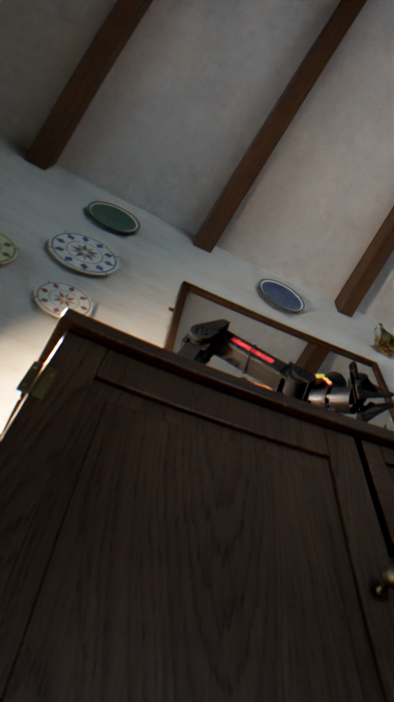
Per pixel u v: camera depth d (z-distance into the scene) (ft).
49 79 6.377
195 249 6.888
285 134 7.530
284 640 1.222
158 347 2.148
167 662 0.992
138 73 6.742
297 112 7.538
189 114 7.044
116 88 6.677
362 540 1.781
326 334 6.816
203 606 1.197
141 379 1.945
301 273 7.941
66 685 0.822
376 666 1.282
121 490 1.413
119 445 1.577
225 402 2.132
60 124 6.175
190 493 1.566
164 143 6.991
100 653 0.925
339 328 7.267
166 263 5.996
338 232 8.036
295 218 7.774
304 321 6.803
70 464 1.395
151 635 1.037
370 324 8.139
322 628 1.324
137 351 2.052
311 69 7.147
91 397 1.712
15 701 0.748
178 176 7.120
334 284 8.152
